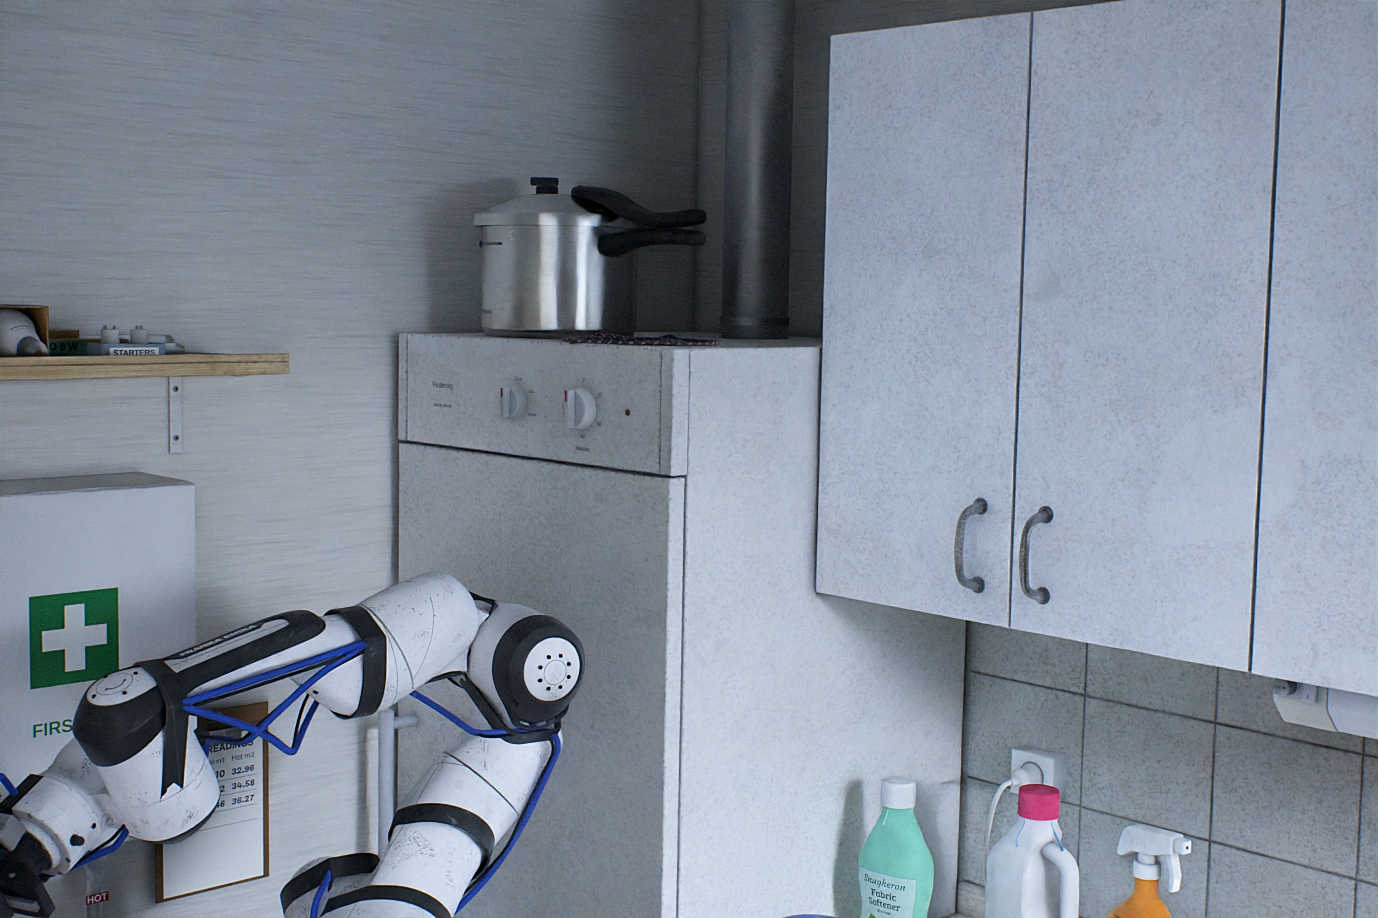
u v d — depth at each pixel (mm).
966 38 2101
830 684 2370
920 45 2151
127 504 2126
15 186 2154
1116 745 2406
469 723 1939
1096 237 1985
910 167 2172
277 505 2443
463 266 2629
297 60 2408
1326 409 1798
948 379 2146
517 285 2393
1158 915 2130
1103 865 2431
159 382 2306
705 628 2195
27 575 2048
